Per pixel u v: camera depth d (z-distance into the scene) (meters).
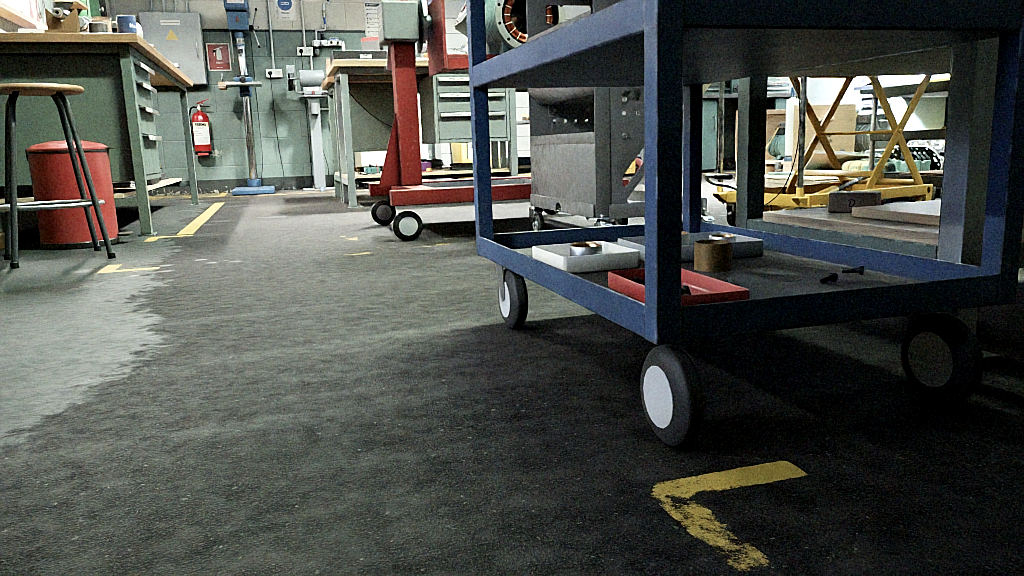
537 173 2.938
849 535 0.698
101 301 1.971
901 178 3.321
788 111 6.291
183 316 1.752
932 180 3.165
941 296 0.933
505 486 0.823
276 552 0.703
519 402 1.089
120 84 3.492
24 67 3.374
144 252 2.956
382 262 2.480
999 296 0.959
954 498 0.761
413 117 3.272
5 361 1.411
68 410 1.122
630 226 1.661
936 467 0.833
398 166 3.328
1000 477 0.804
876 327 1.438
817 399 1.059
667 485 0.812
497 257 1.424
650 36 0.784
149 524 0.765
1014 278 0.960
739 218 1.731
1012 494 0.766
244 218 4.354
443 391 1.150
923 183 3.210
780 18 0.807
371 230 3.472
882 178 3.194
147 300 1.963
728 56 1.073
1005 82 0.924
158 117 7.076
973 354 0.969
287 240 3.192
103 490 0.847
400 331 1.536
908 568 0.642
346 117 4.757
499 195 3.082
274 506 0.795
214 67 7.138
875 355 1.258
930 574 0.633
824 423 0.970
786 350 1.305
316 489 0.831
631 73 1.291
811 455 0.875
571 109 3.009
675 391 0.869
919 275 1.109
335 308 1.782
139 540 0.734
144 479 0.873
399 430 0.997
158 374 1.292
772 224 1.616
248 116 7.132
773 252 1.423
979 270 1.012
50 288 2.199
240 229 3.727
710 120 8.031
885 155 2.920
